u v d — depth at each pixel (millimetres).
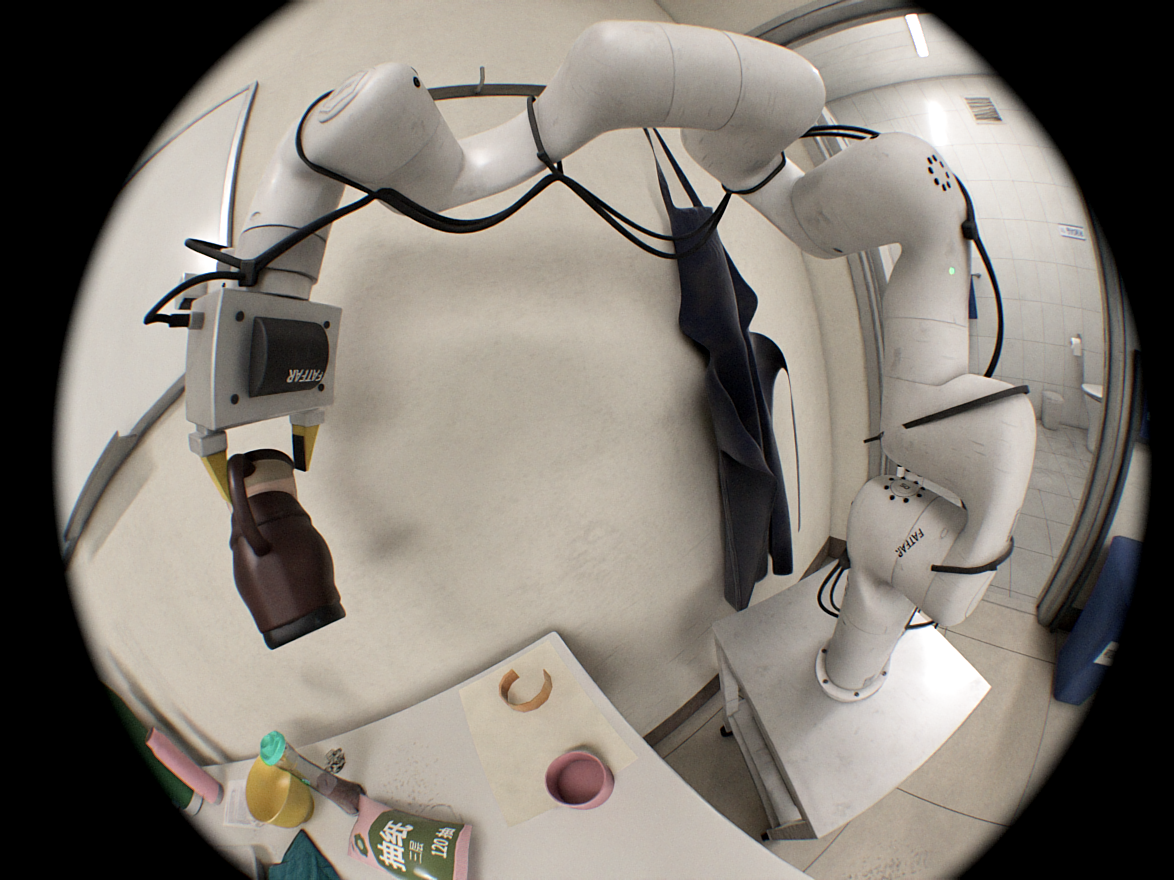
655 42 62
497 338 376
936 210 77
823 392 898
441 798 192
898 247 1493
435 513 366
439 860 96
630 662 589
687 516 599
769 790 364
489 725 301
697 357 558
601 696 320
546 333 409
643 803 179
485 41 209
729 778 540
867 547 217
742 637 446
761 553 531
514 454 411
